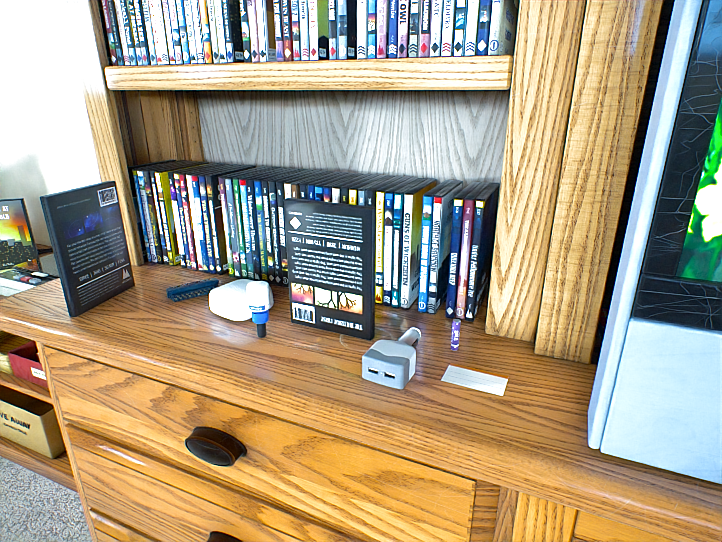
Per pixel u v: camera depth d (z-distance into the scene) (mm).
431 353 630
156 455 775
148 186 895
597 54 490
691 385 396
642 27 468
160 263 952
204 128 1096
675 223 361
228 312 704
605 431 442
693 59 325
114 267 797
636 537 458
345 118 946
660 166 355
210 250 886
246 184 801
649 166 360
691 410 403
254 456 657
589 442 455
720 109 333
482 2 570
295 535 683
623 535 463
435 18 595
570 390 552
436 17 594
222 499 734
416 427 493
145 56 797
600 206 537
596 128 513
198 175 838
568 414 512
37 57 1265
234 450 648
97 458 840
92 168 1321
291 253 668
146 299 794
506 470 452
